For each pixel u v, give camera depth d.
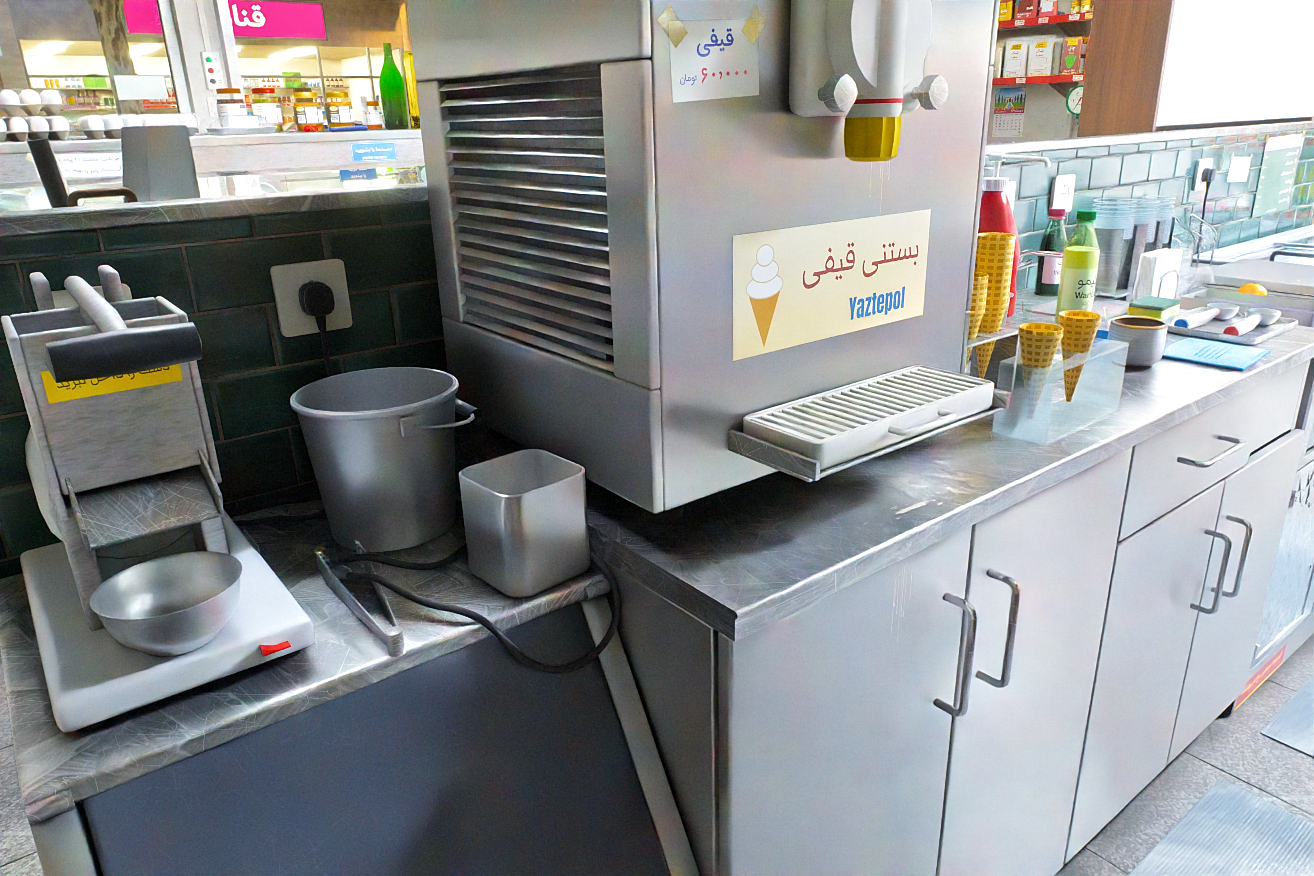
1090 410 1.216
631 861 0.847
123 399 0.683
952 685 1.047
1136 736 1.506
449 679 0.798
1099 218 2.206
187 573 0.764
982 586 1.031
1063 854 1.430
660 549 0.860
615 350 0.838
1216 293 1.890
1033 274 2.079
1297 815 1.675
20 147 2.320
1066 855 1.441
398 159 2.939
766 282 0.862
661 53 0.723
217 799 0.683
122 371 0.572
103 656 0.709
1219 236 2.684
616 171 0.772
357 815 0.731
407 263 1.137
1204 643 1.609
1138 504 1.256
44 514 0.763
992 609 1.061
